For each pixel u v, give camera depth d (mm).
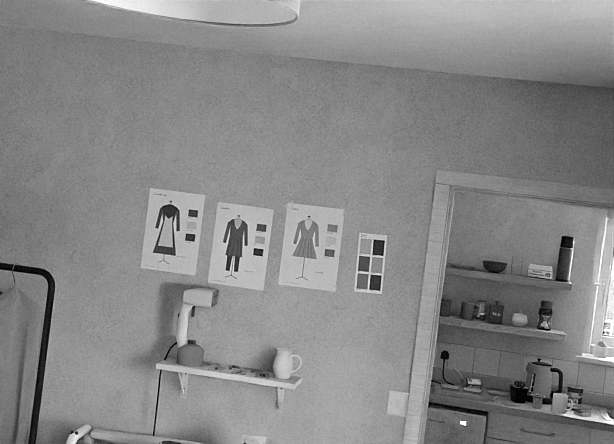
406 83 3834
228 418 3951
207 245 3961
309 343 3899
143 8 1426
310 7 2844
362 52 3565
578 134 3736
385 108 3847
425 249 3826
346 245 3874
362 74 3860
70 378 4052
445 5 2594
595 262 6511
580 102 3734
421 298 3816
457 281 6481
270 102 3917
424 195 3826
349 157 3870
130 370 4013
